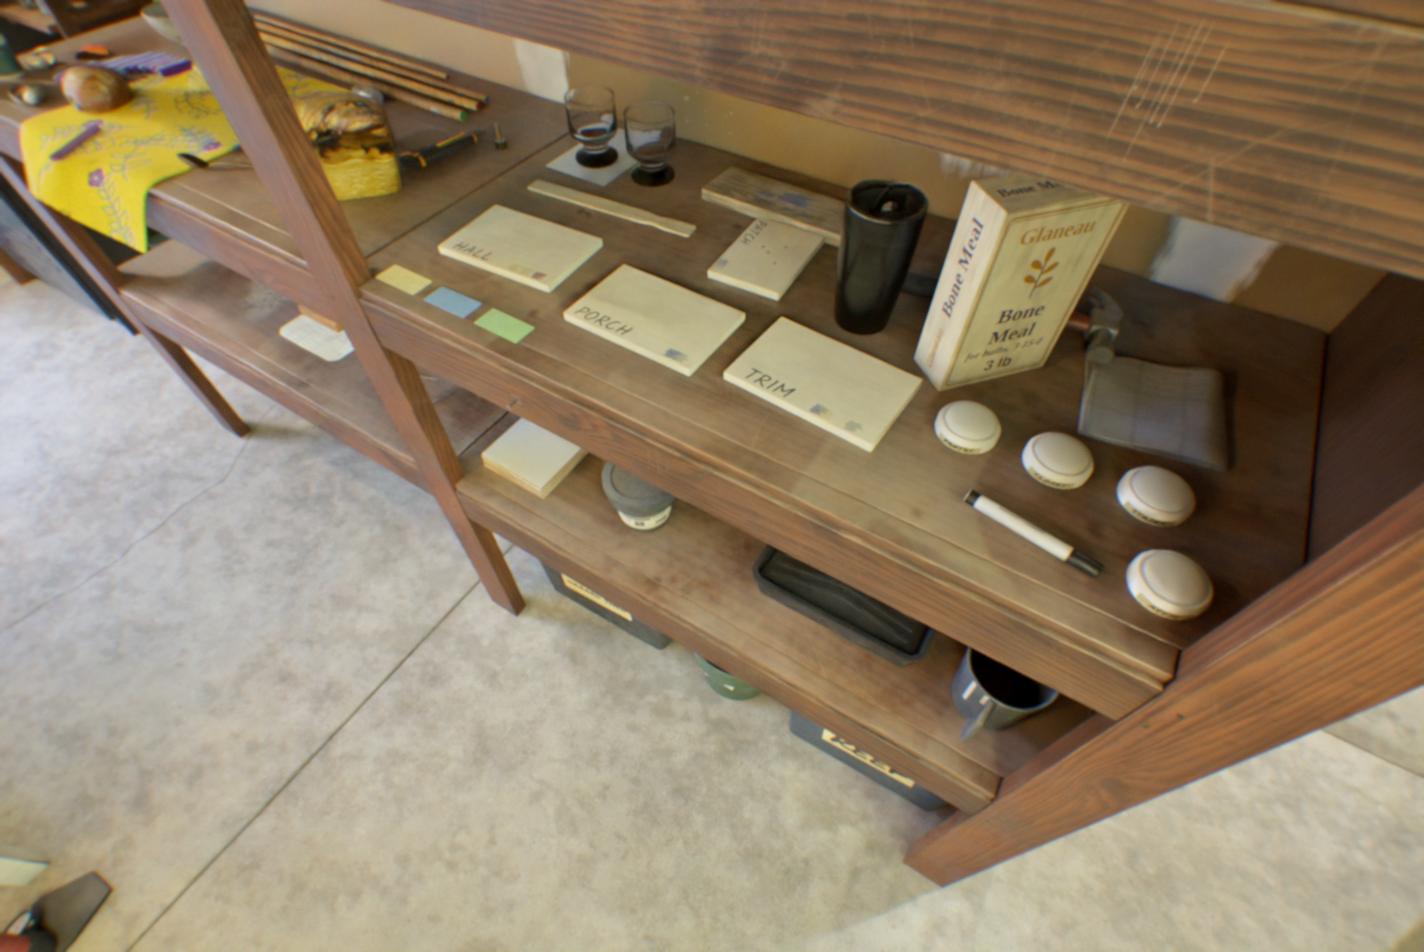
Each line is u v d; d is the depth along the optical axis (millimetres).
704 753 1531
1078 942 1314
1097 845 1418
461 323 880
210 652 1674
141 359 2340
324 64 1351
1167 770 672
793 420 775
